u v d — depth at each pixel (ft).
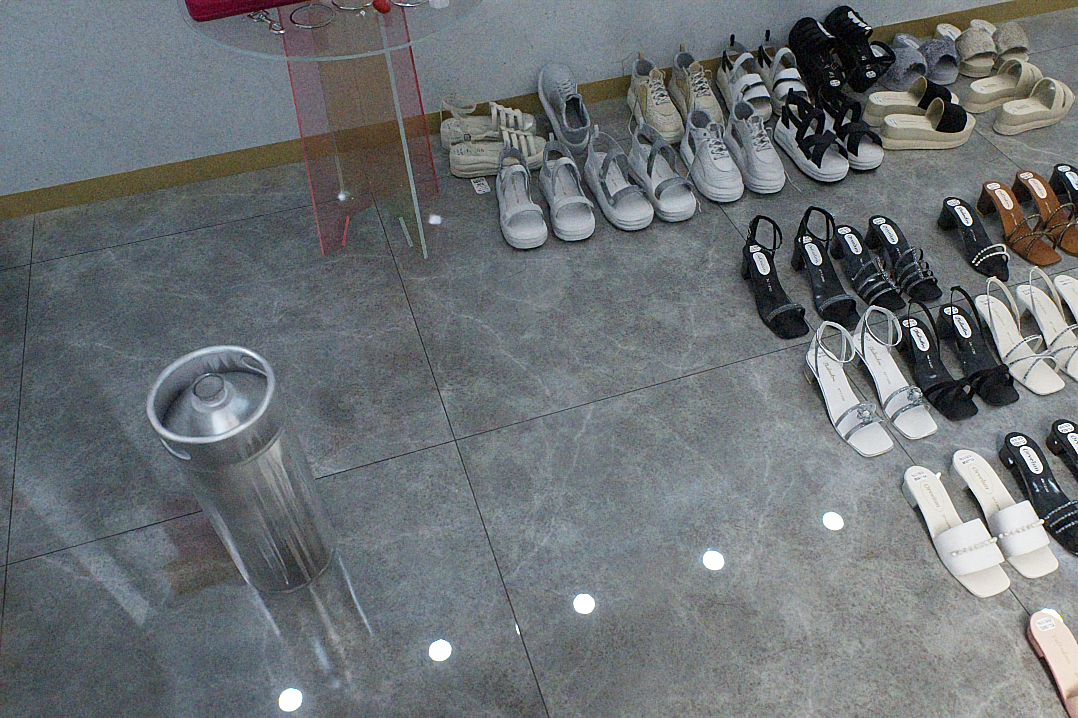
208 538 4.801
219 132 6.726
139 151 6.623
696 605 4.521
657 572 4.648
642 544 4.760
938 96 7.199
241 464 3.648
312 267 6.277
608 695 4.213
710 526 4.833
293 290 6.118
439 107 7.218
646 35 7.370
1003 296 6.036
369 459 5.149
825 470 5.078
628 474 5.067
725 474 5.063
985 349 5.598
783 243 6.422
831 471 5.073
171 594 4.579
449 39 6.790
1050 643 4.272
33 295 6.099
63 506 4.944
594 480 5.041
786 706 4.173
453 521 4.864
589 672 4.288
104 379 5.578
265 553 4.218
